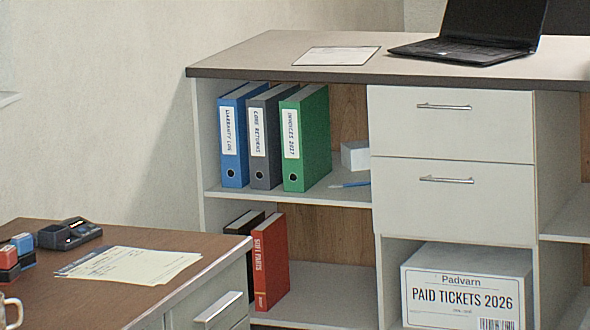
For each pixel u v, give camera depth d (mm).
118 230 3907
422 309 4869
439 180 4629
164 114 4834
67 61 4301
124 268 3601
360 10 6398
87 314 3318
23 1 4092
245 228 5145
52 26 4226
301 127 4935
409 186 4721
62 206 4293
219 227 5167
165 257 3664
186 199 4986
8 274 3532
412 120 4676
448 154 4649
